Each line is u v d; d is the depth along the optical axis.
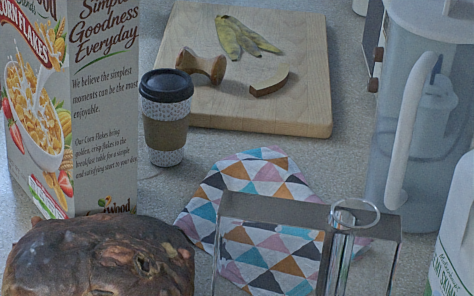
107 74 0.790
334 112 1.169
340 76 1.261
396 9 0.858
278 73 1.182
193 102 1.123
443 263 0.779
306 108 1.129
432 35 0.818
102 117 0.810
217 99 1.134
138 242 0.761
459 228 0.743
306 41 1.304
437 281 0.793
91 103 0.795
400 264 0.905
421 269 0.900
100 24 0.759
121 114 0.822
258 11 1.388
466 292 0.733
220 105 1.121
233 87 1.165
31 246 0.746
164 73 1.005
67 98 0.785
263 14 1.379
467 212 0.726
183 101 0.976
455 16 0.840
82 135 0.807
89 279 0.723
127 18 0.772
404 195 0.907
